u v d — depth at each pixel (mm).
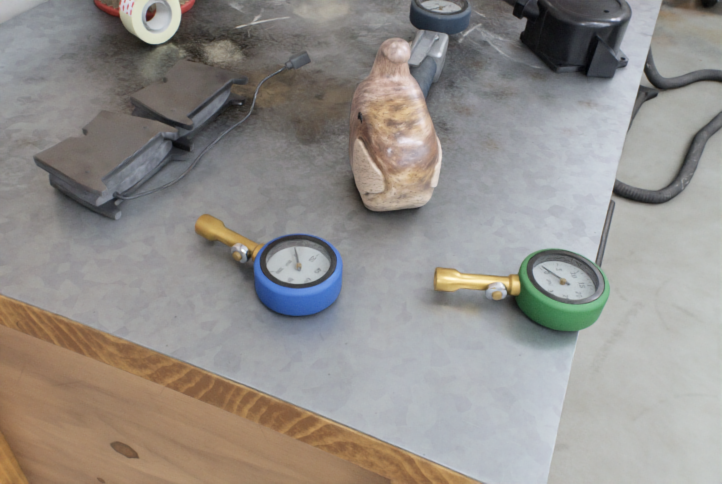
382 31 747
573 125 632
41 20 701
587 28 678
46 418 698
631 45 756
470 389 407
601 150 604
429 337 434
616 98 672
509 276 454
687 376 1563
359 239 498
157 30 685
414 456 377
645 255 1851
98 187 475
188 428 595
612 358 1583
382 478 519
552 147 603
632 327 1658
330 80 662
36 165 534
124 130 524
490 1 821
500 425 391
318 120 610
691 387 1541
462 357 425
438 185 552
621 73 709
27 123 573
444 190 548
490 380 413
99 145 508
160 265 465
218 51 688
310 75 666
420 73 626
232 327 430
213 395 422
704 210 2011
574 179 570
